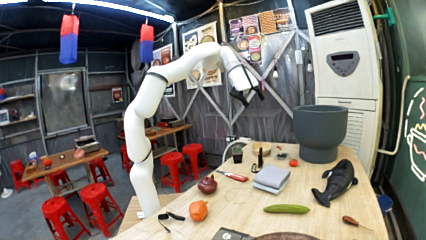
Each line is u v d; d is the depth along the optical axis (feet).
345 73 3.281
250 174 2.977
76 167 8.503
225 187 2.624
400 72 2.693
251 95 6.618
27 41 4.865
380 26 3.110
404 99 2.578
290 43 9.426
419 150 1.716
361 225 1.063
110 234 3.568
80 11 5.892
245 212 1.938
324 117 2.569
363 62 2.753
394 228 1.796
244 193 2.389
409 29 2.257
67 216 3.334
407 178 2.049
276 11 5.570
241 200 2.218
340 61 3.339
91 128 9.921
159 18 8.316
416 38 2.132
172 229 1.681
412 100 2.140
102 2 4.682
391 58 3.072
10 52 3.785
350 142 3.407
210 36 7.435
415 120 2.019
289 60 9.717
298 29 5.044
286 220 1.640
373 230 0.924
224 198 2.314
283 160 3.367
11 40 3.662
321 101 4.149
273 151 3.961
